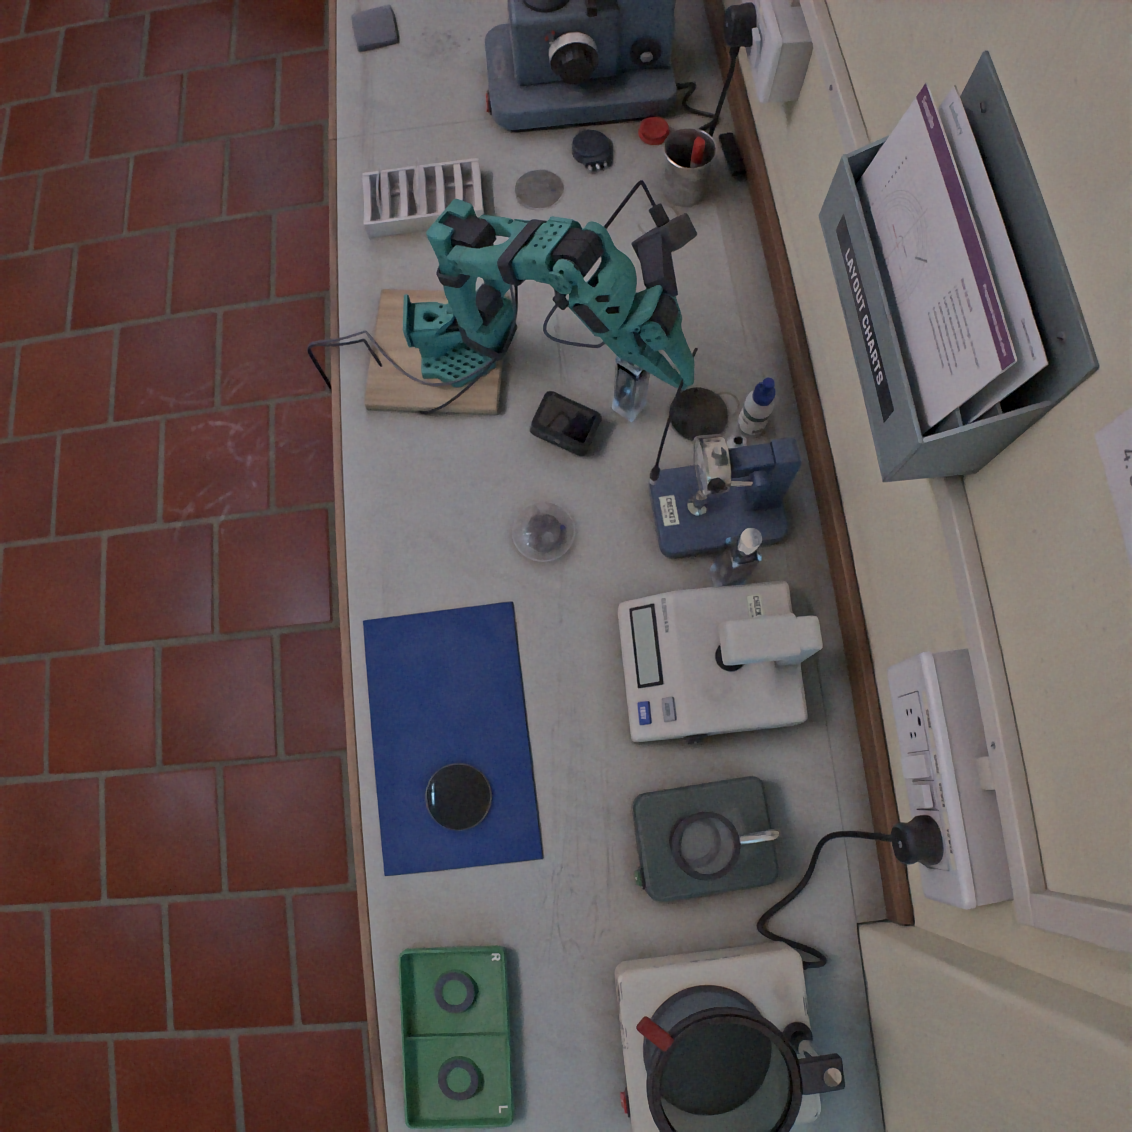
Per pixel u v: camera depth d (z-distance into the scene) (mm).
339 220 1095
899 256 580
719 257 1065
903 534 770
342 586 971
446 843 895
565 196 1094
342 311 1060
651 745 919
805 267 951
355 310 1060
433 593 967
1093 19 408
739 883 839
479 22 1178
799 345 976
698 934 868
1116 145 409
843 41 740
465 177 1100
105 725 1740
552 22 993
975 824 620
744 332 1037
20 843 1681
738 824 853
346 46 1174
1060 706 533
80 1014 1593
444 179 1101
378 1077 840
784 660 842
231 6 2234
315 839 1673
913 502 740
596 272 723
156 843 1677
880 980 806
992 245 508
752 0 850
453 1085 826
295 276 1994
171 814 1691
